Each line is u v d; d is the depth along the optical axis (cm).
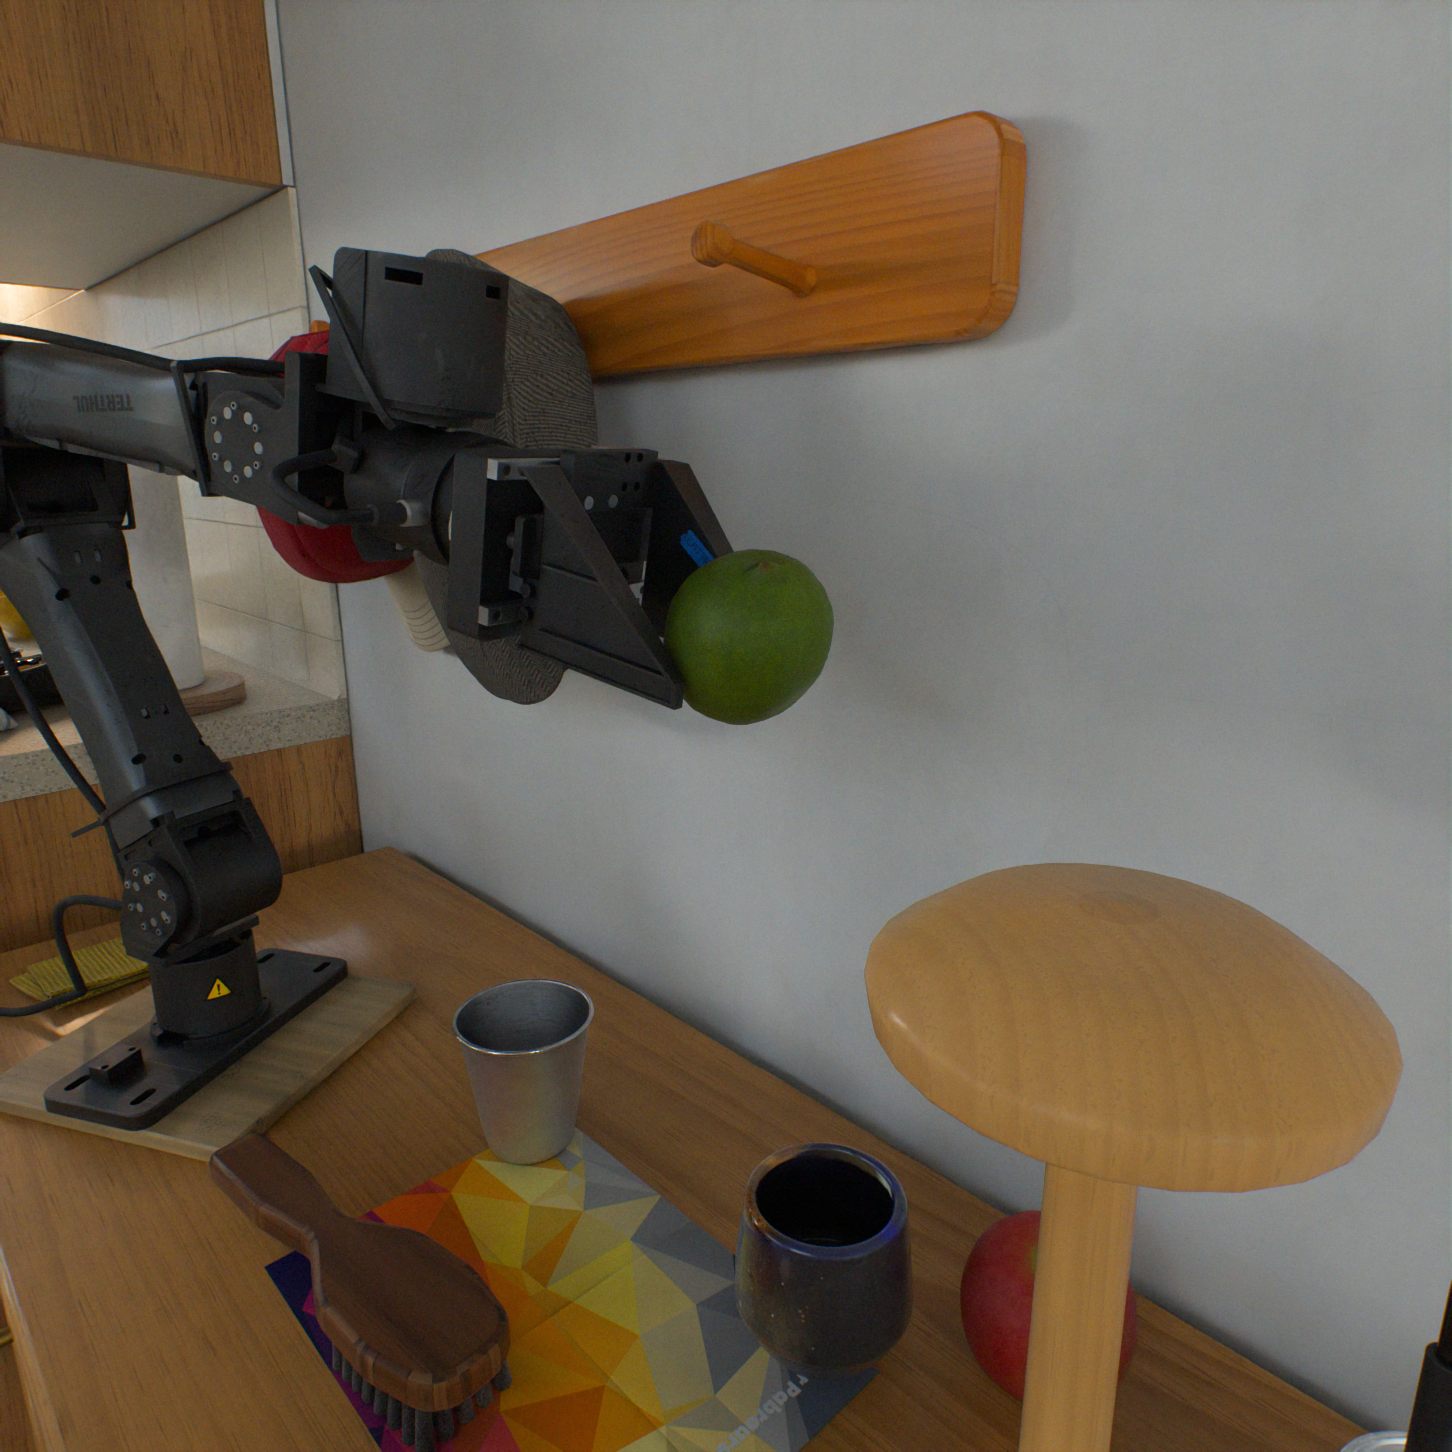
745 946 65.1
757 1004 65.2
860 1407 40.5
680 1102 59.7
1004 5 41.9
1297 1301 42.5
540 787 80.4
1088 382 42.1
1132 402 40.9
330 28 83.6
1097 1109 17.3
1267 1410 40.3
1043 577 45.2
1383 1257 39.7
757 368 55.5
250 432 45.6
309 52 87.0
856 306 47.7
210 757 62.0
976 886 23.4
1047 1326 23.6
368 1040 66.3
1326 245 35.1
